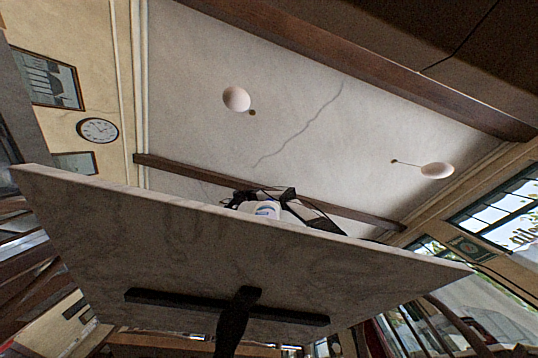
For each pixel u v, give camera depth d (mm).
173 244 213
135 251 224
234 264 238
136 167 2374
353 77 1801
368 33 97
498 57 94
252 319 374
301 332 424
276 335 444
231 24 1557
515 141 2067
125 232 200
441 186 2614
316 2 87
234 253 222
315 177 2562
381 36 96
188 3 1454
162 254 227
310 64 1742
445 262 238
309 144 2254
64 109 1335
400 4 82
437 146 2235
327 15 93
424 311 2182
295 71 1780
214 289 287
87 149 1655
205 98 1949
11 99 1020
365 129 2122
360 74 1692
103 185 165
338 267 238
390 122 2066
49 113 1282
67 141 1471
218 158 2404
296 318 323
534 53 92
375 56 1553
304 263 233
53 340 2408
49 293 1406
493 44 90
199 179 2408
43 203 175
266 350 604
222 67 1772
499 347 732
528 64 95
